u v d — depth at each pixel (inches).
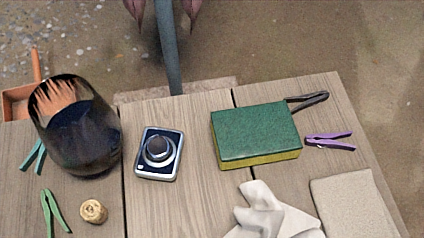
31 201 16.30
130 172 16.98
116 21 51.55
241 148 16.11
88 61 47.92
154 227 15.69
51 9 52.89
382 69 46.91
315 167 17.04
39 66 44.19
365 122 42.96
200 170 17.00
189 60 47.91
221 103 18.88
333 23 51.05
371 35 49.88
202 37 49.93
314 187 16.09
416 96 44.77
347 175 16.21
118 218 15.90
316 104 18.53
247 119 16.93
